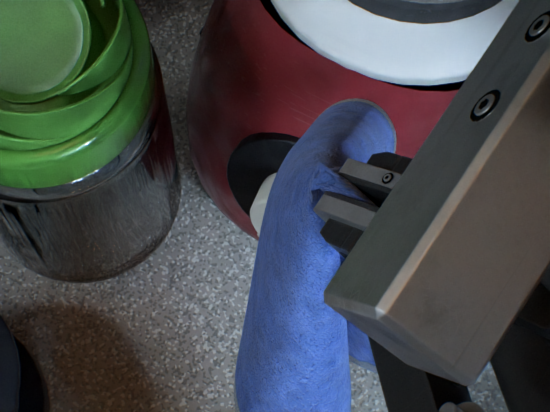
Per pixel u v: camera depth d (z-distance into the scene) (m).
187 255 0.640
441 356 0.216
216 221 0.646
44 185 0.481
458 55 0.477
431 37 0.474
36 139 0.457
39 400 0.595
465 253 0.217
